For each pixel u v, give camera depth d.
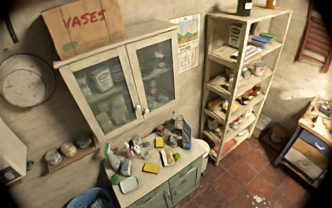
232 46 1.381
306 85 1.683
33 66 0.677
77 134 1.062
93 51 0.632
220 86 1.474
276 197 1.631
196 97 1.635
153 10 0.935
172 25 0.799
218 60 1.281
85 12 0.561
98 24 0.610
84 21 0.575
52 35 0.536
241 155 2.127
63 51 0.581
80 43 0.604
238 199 1.698
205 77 1.500
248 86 1.429
